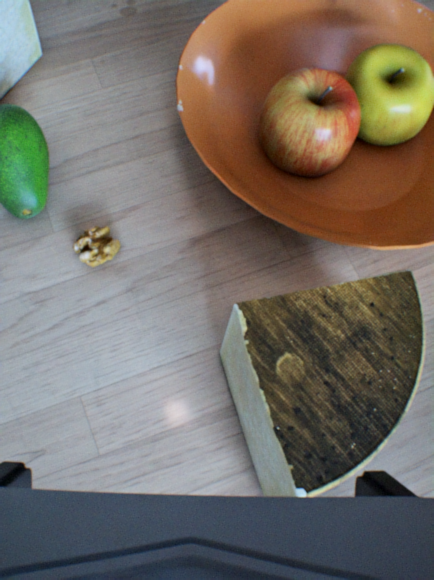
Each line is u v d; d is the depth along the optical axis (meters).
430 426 0.364
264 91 0.461
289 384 0.270
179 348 0.380
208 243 0.413
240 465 0.350
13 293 0.391
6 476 0.125
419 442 0.360
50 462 0.346
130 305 0.391
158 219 0.419
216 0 0.523
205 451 0.353
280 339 0.279
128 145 0.446
